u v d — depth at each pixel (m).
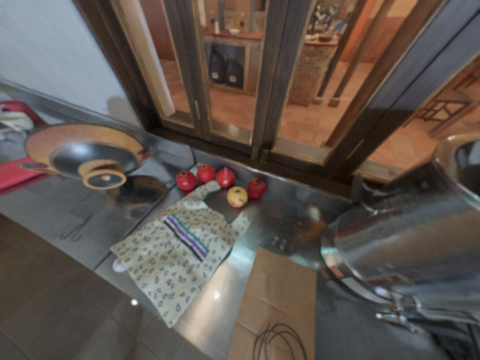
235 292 0.465
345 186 0.655
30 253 1.381
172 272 0.483
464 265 0.235
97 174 0.529
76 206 0.648
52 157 0.490
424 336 0.423
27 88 1.144
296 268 0.504
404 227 0.282
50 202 0.660
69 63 0.743
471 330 0.422
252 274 0.491
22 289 1.227
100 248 0.543
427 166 0.267
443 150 0.262
